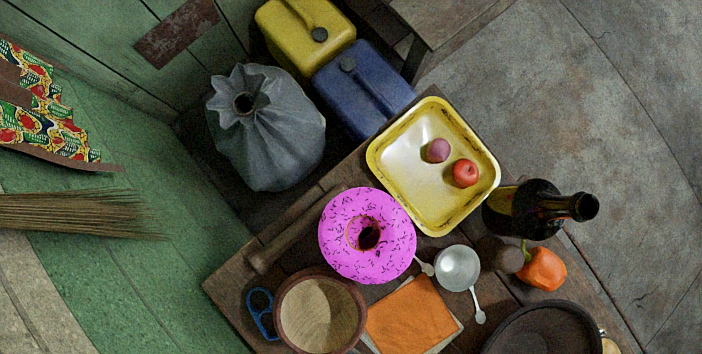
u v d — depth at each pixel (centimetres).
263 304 67.2
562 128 151.0
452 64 152.7
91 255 48.6
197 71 132.0
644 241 147.4
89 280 44.5
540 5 155.2
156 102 127.8
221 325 70.1
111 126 89.0
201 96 149.5
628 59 153.8
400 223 43.2
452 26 94.0
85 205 47.0
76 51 79.6
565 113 151.5
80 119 73.9
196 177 131.7
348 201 43.9
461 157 68.8
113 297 46.9
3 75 47.2
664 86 153.1
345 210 43.7
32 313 31.4
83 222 45.2
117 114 99.0
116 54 92.5
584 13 155.3
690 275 146.0
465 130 67.0
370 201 43.6
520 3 155.2
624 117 151.6
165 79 120.8
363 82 113.4
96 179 64.7
